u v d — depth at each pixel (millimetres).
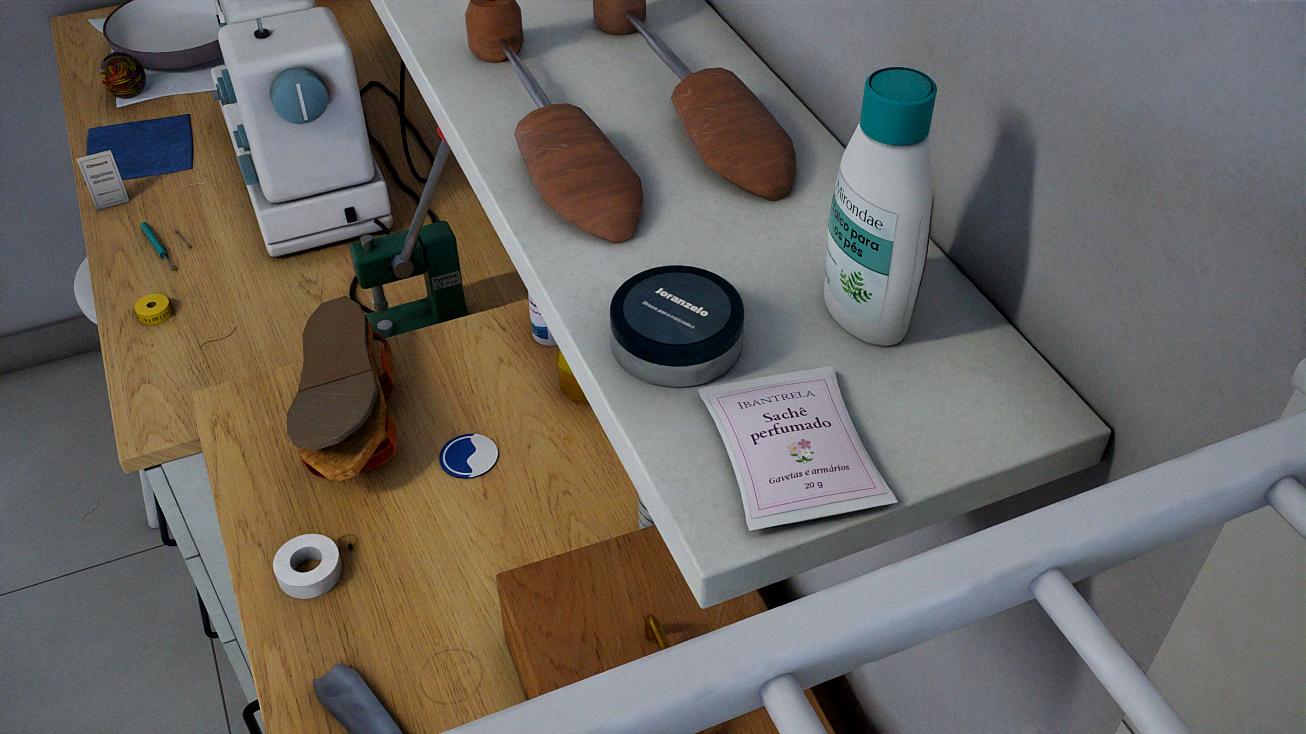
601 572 1030
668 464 573
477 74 819
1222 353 509
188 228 1685
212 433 1277
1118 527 325
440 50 841
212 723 1975
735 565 532
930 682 869
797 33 779
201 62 1957
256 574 1149
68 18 2100
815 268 674
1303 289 460
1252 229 475
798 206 715
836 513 545
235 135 1557
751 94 762
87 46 2033
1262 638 535
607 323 643
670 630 989
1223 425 520
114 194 1711
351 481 1230
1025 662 735
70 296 2504
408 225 1689
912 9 650
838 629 302
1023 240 616
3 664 2054
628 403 601
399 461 1249
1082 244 574
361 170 1590
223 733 1963
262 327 1541
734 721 931
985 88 610
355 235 1653
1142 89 509
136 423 1424
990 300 659
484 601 1127
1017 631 733
